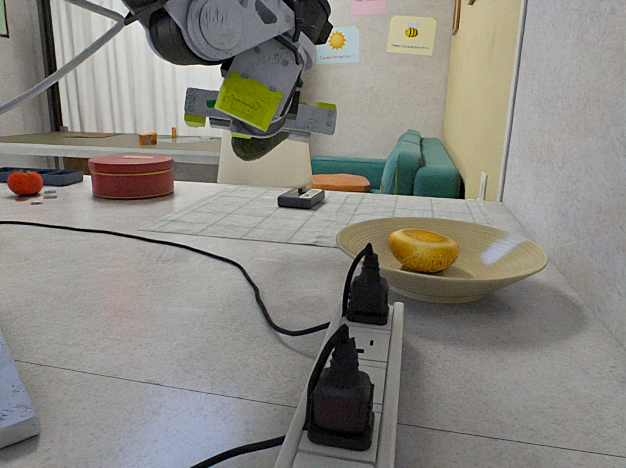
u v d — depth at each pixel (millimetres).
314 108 514
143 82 3062
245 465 242
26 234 624
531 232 673
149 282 475
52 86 3141
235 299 441
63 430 263
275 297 447
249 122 378
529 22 785
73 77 3154
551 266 549
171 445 254
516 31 889
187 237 629
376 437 220
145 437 260
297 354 349
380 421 233
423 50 2875
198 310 416
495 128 1043
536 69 715
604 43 454
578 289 475
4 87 3214
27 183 839
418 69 2910
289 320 402
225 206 804
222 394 299
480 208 837
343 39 2959
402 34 2877
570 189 523
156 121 3096
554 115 605
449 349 360
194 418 276
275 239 625
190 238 625
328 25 449
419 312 423
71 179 975
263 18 388
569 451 256
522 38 827
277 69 394
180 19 334
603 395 306
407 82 2944
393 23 2872
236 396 298
